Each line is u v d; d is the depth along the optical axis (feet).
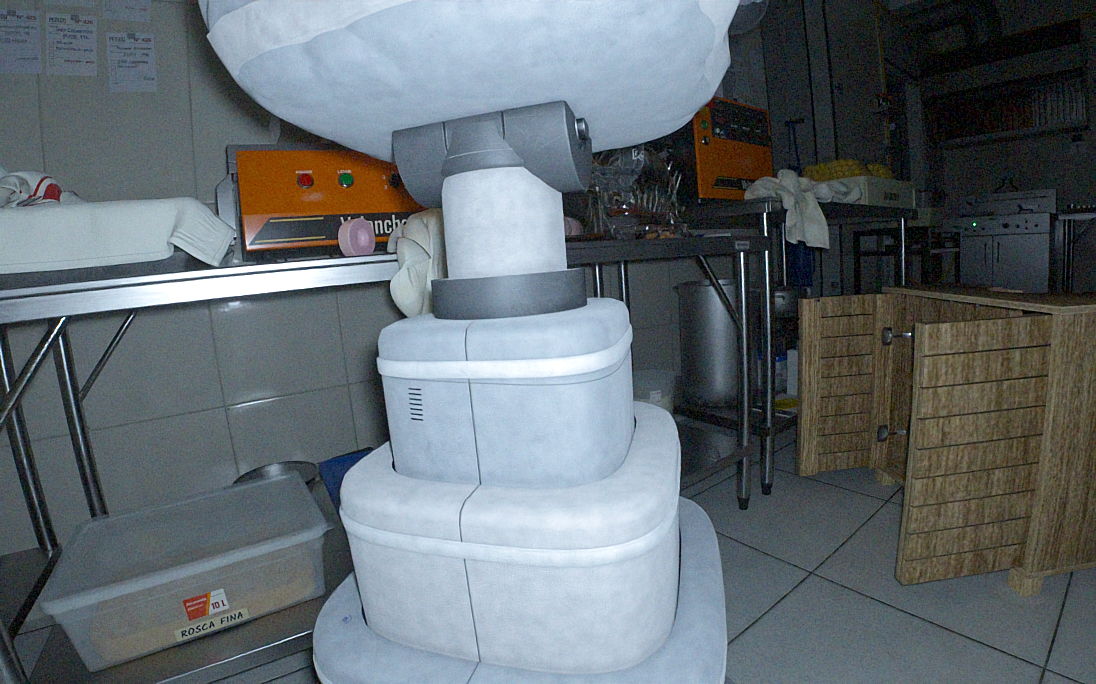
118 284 1.693
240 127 3.786
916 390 2.695
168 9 3.369
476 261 1.221
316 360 4.294
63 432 3.184
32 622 3.013
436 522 1.038
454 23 0.861
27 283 1.636
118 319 3.380
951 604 2.787
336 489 2.916
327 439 4.382
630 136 1.422
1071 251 11.404
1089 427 2.522
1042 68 9.902
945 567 2.767
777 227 8.102
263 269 2.007
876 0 10.414
